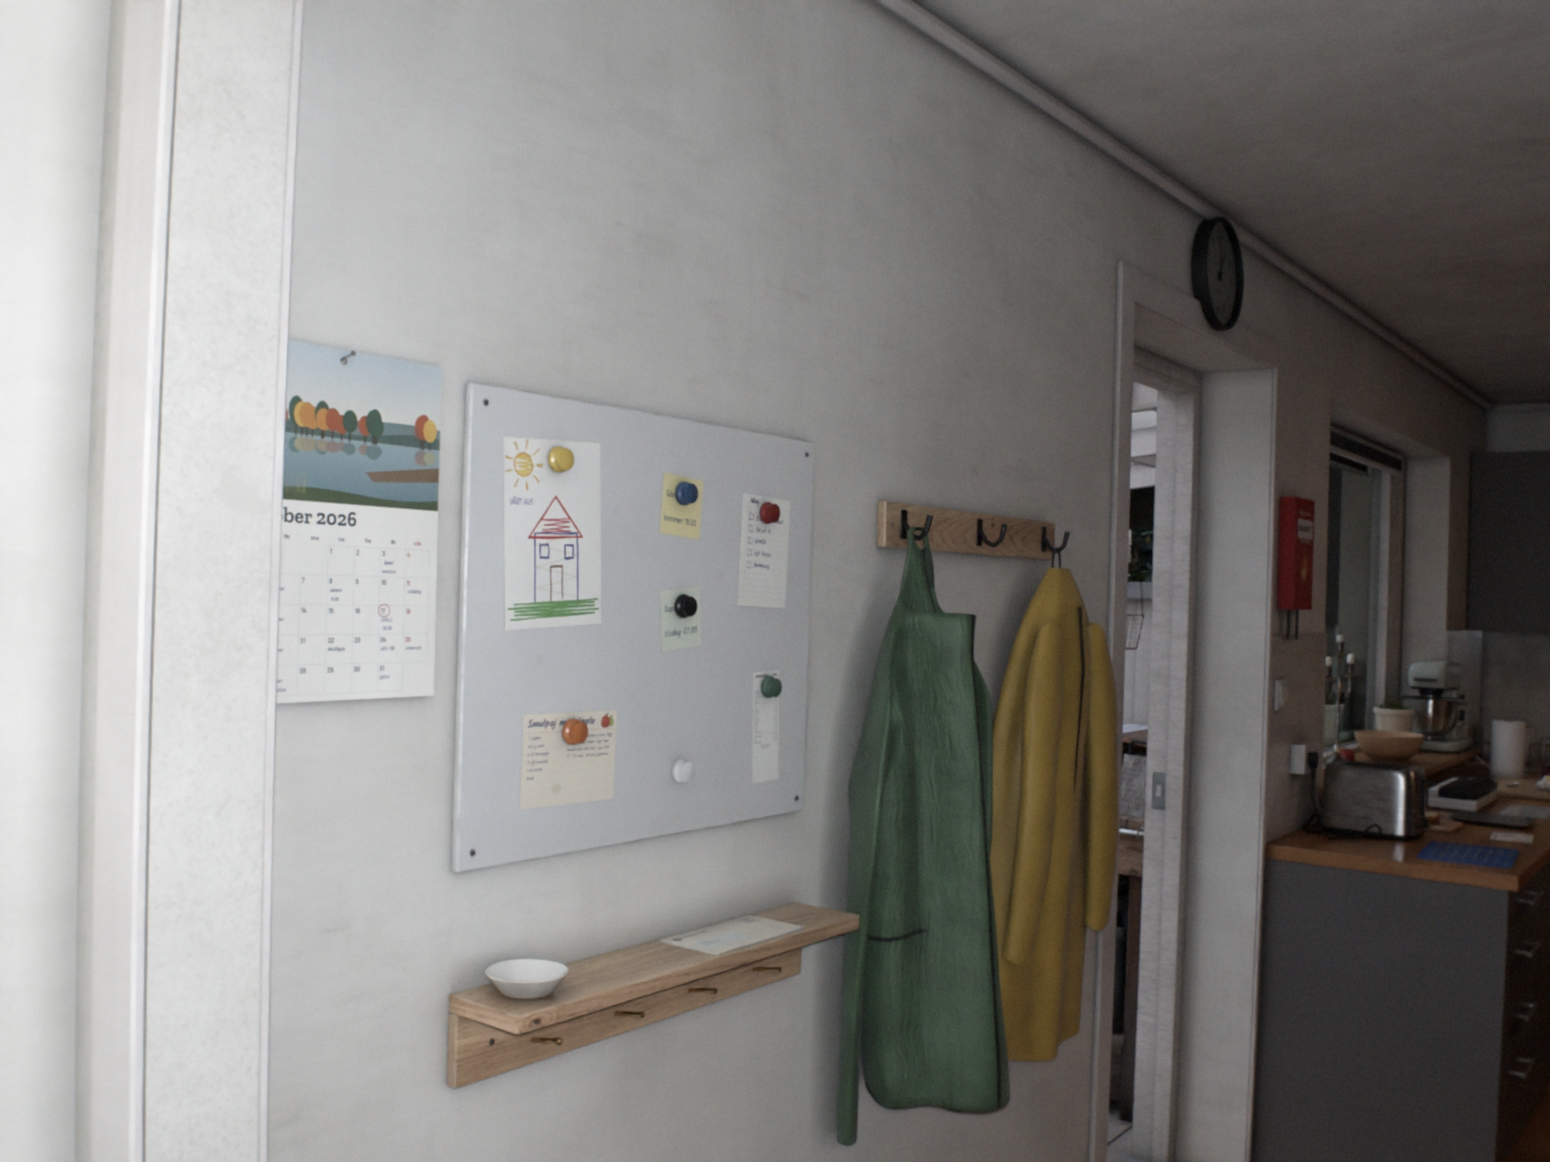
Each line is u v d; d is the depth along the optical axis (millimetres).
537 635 1525
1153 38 2214
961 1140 2342
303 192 1289
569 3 1556
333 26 1309
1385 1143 3377
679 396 1723
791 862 1932
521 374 1514
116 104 1121
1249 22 2134
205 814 1096
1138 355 3335
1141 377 3429
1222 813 3626
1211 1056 3626
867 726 2001
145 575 1052
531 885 1542
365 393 1344
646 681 1668
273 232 1133
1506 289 3834
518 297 1507
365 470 1346
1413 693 5437
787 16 1882
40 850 1107
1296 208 3139
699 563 1742
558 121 1548
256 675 1131
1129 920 3996
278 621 1149
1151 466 6803
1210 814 3646
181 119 1065
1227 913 3610
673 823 1713
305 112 1288
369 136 1347
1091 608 2704
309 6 1288
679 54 1707
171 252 1062
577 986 1492
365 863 1363
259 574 1131
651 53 1667
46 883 1111
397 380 1375
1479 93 2380
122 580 1068
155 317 1053
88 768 1122
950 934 2003
